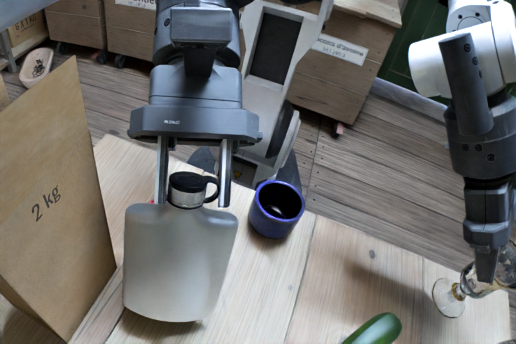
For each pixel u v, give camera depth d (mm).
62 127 233
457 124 254
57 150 238
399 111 1747
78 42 1970
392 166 1431
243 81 640
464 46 203
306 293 433
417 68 275
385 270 446
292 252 479
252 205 481
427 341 360
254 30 587
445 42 216
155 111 279
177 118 276
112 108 1733
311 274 453
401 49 1769
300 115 1691
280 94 614
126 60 2082
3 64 1921
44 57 2038
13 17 152
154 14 1582
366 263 457
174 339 400
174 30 201
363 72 1238
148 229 309
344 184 1360
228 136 277
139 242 322
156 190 287
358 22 1114
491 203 241
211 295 351
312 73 1382
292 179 1165
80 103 243
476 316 369
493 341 335
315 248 482
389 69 1904
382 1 1119
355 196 1313
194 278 330
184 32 201
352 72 1268
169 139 295
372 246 477
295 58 570
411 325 381
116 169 601
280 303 426
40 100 200
